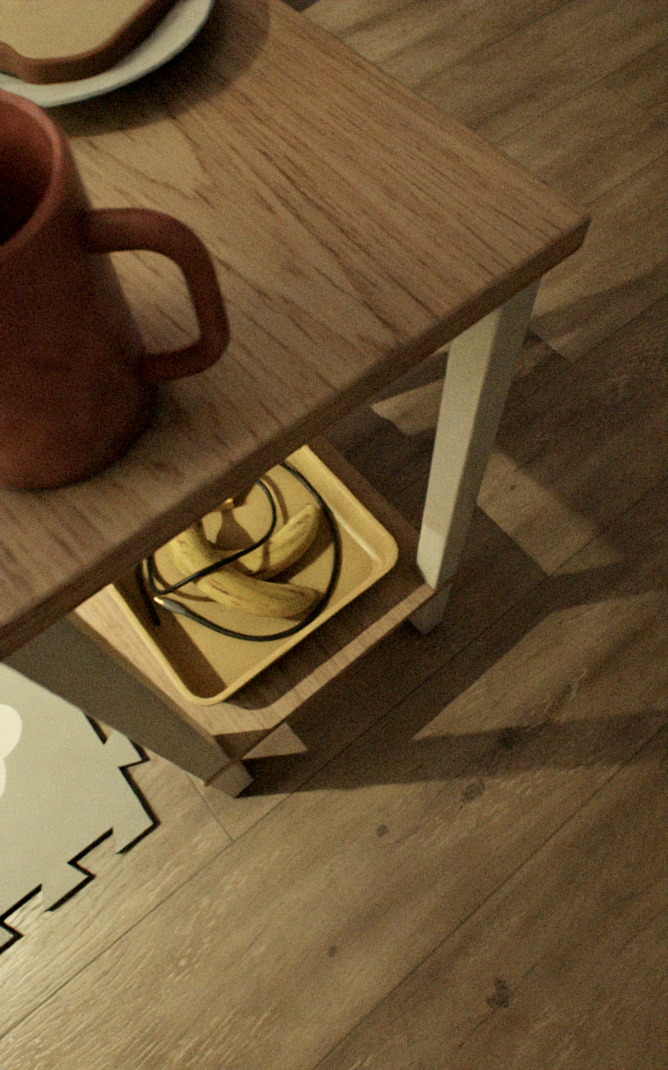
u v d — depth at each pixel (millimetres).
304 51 357
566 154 1119
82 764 722
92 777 716
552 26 1267
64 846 689
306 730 741
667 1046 615
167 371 240
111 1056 623
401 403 919
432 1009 631
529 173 314
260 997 639
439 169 316
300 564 666
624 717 738
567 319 972
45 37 324
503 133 1145
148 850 694
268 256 296
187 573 608
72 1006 640
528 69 1215
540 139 1136
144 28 338
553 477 865
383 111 335
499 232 298
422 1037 623
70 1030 632
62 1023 634
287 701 614
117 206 312
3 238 240
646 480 859
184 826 703
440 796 709
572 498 851
